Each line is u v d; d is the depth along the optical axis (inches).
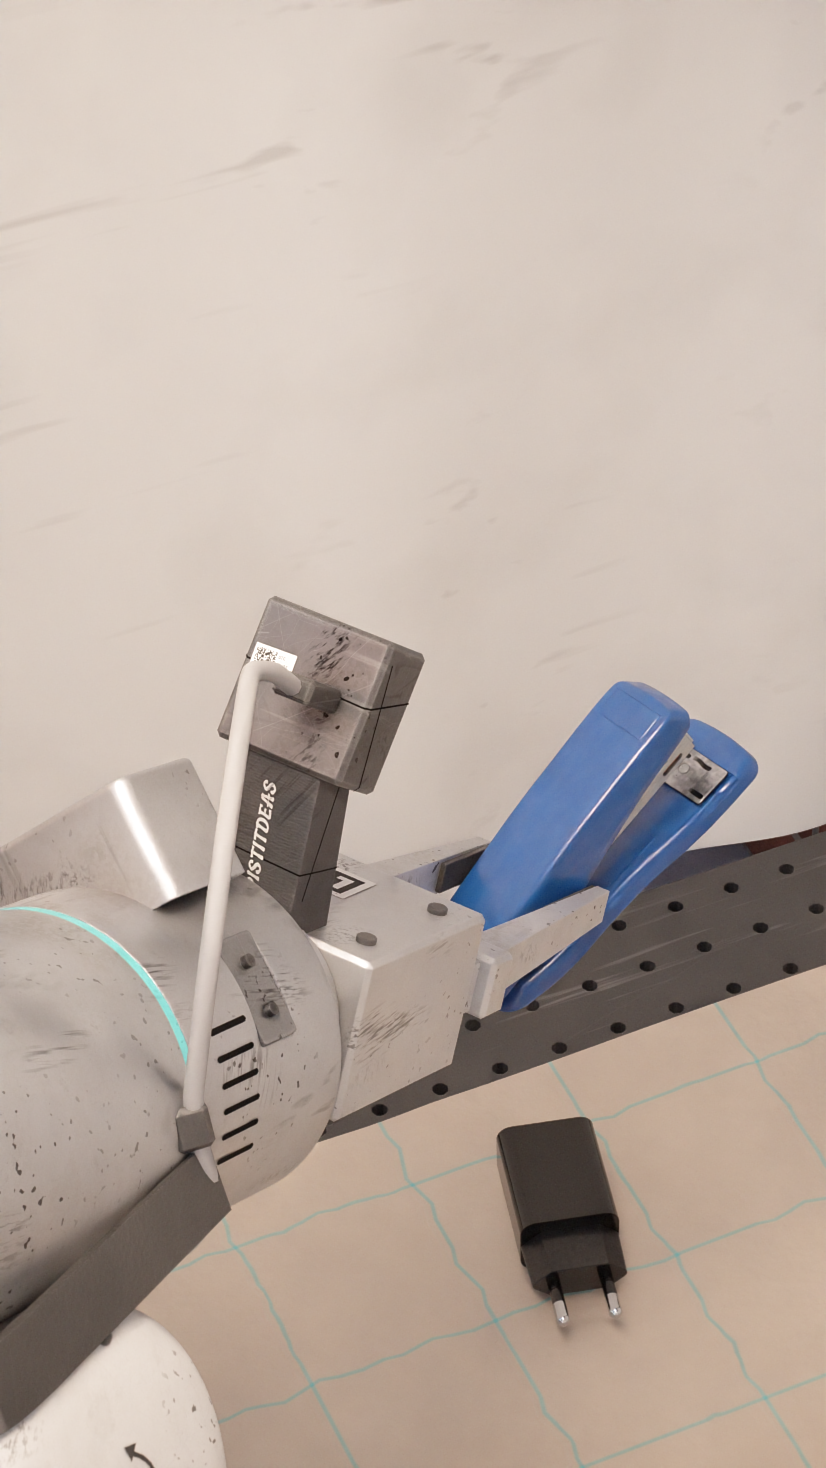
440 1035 41.95
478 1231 52.66
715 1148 53.73
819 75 49.36
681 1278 51.90
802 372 52.63
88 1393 34.58
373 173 47.31
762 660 56.16
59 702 50.95
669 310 51.29
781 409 53.00
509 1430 49.94
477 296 49.42
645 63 48.36
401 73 46.51
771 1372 50.59
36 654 50.24
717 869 58.21
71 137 45.26
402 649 38.97
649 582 54.53
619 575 54.18
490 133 47.81
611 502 53.16
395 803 54.65
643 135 49.11
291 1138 38.25
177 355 48.06
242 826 39.71
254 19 45.32
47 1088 34.40
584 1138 52.60
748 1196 53.01
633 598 54.61
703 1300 51.58
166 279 47.23
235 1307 51.74
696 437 52.99
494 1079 54.94
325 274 48.08
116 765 52.08
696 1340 51.05
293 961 38.23
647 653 55.47
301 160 46.84
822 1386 50.38
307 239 47.65
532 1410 50.22
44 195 45.62
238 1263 52.33
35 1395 33.89
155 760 52.31
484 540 52.34
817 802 58.52
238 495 49.95
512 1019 55.86
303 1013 38.06
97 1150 34.87
